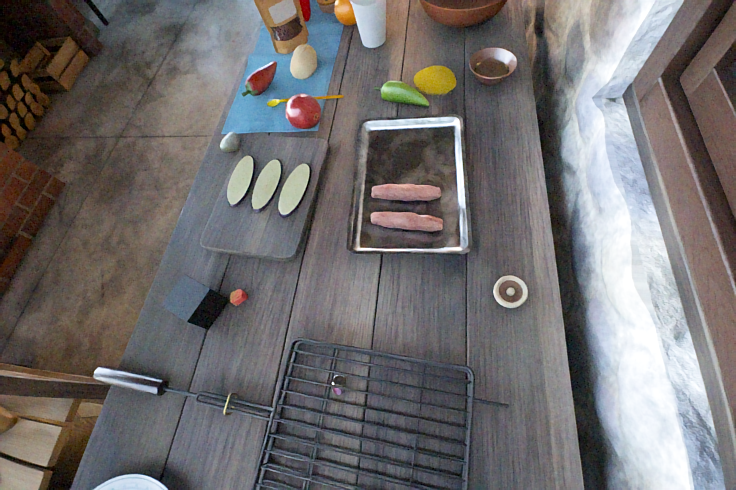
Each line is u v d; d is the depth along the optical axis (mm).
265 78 787
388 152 678
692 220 390
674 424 357
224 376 528
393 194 607
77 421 896
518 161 633
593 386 532
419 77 758
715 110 388
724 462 326
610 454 474
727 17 370
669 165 433
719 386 342
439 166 647
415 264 569
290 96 797
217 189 700
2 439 735
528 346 489
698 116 414
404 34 845
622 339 457
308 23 920
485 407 462
